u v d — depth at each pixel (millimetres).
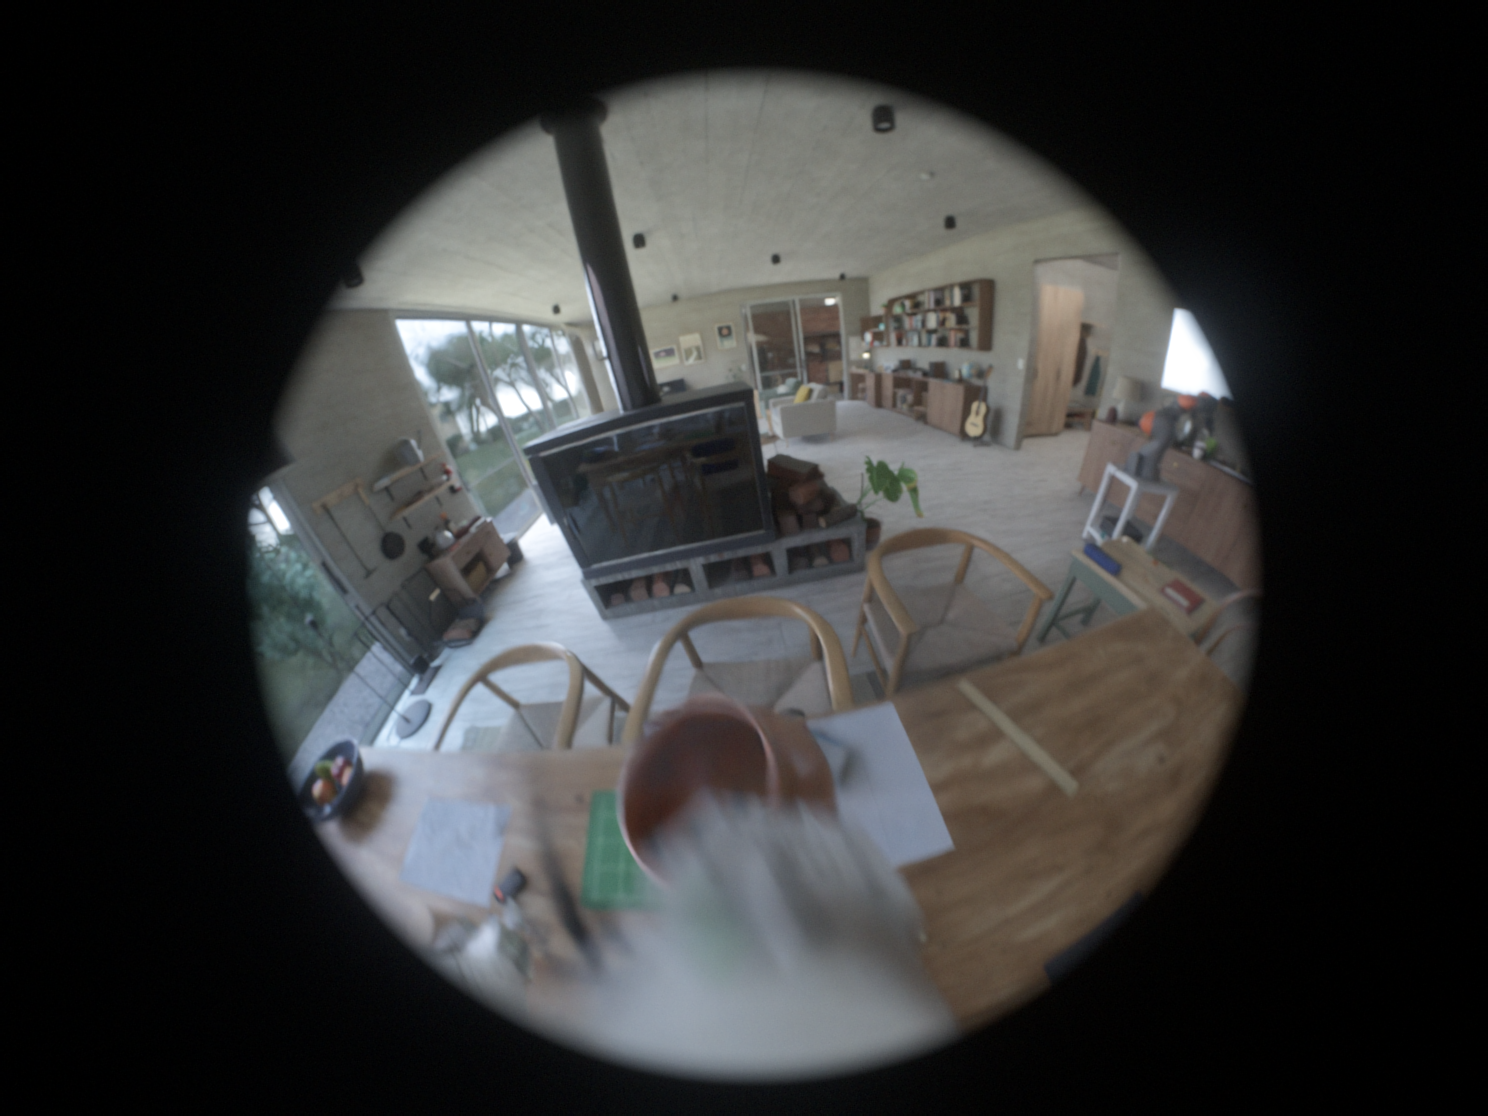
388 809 512
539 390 4626
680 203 1989
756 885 71
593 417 1825
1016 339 3086
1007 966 247
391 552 1906
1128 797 360
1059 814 392
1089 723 493
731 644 1884
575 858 469
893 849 431
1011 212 2029
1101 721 486
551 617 2351
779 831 114
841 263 4667
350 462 1571
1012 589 1834
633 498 1730
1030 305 2675
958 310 3770
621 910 398
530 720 1102
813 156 1477
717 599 2221
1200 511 1387
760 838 105
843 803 510
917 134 1127
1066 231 1798
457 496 2766
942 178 1649
